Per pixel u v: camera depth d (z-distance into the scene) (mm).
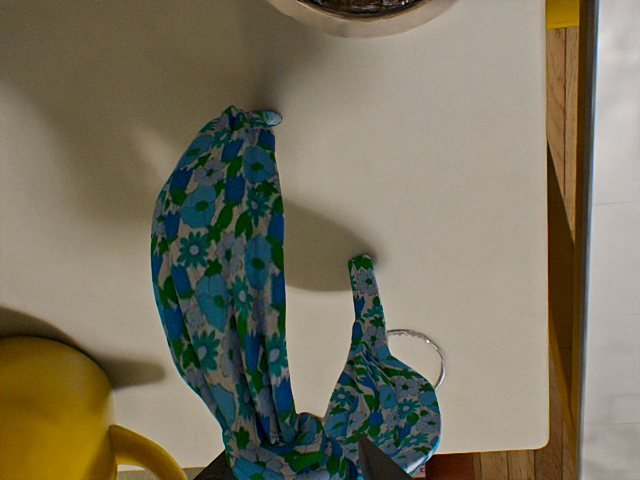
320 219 382
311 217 382
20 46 335
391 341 431
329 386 456
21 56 338
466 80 333
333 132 352
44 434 390
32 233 398
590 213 409
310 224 385
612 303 446
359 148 356
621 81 362
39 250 405
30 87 347
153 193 379
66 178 376
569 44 1189
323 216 381
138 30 327
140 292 419
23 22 328
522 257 389
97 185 378
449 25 318
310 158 361
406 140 352
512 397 453
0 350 427
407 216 378
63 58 337
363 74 334
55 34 331
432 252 391
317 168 364
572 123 1271
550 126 1276
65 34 330
